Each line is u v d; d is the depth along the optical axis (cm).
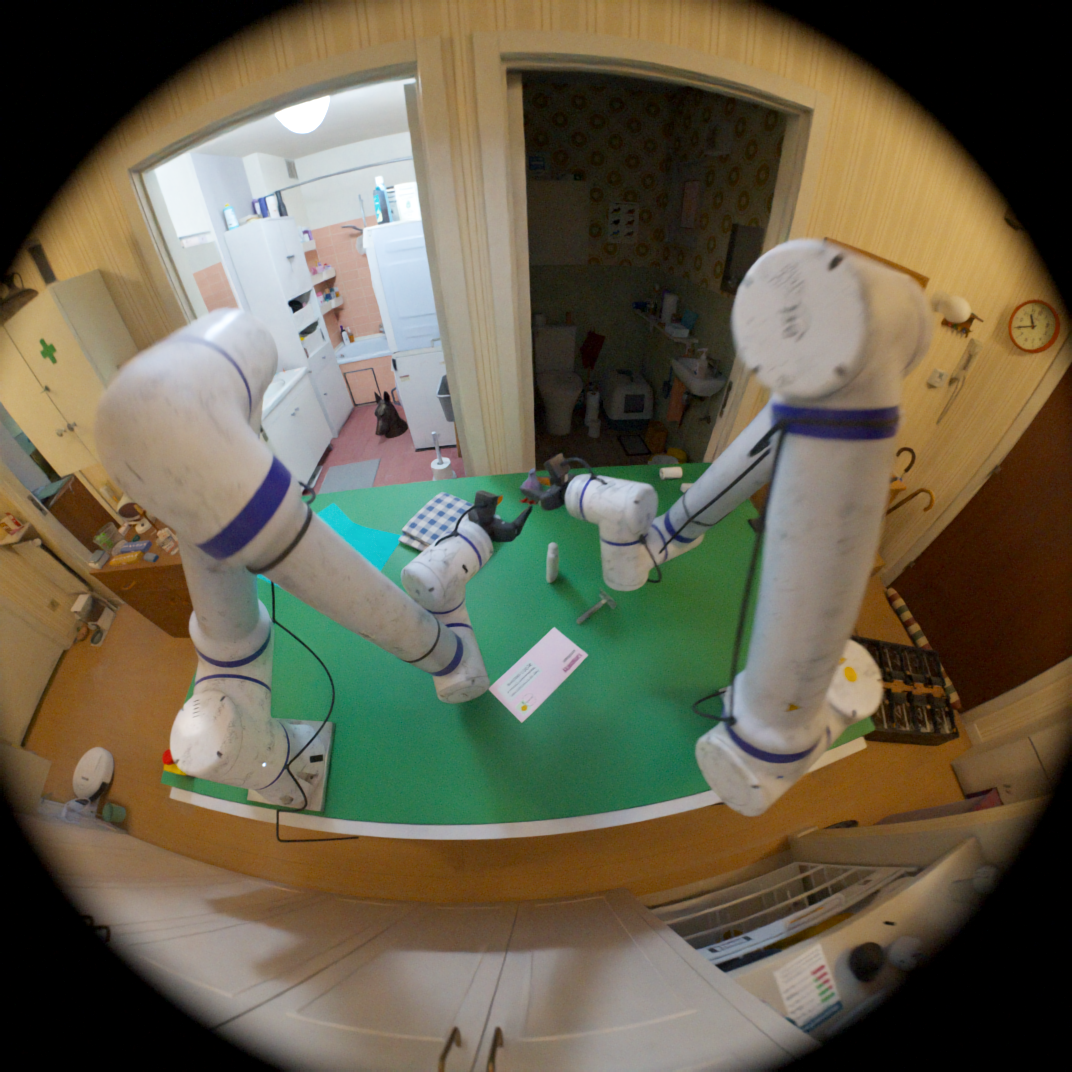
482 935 64.6
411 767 67.0
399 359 225.4
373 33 34.8
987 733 95.8
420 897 97.0
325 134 167.4
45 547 131.2
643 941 51.5
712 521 60.9
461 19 35.3
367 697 77.4
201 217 141.7
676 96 132.0
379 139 207.5
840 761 117.3
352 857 105.2
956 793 90.6
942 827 44.0
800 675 32.4
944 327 88.3
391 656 84.8
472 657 61.9
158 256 59.0
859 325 15.6
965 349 93.4
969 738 105.3
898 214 61.5
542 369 283.8
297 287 225.2
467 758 68.5
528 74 122.0
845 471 22.5
